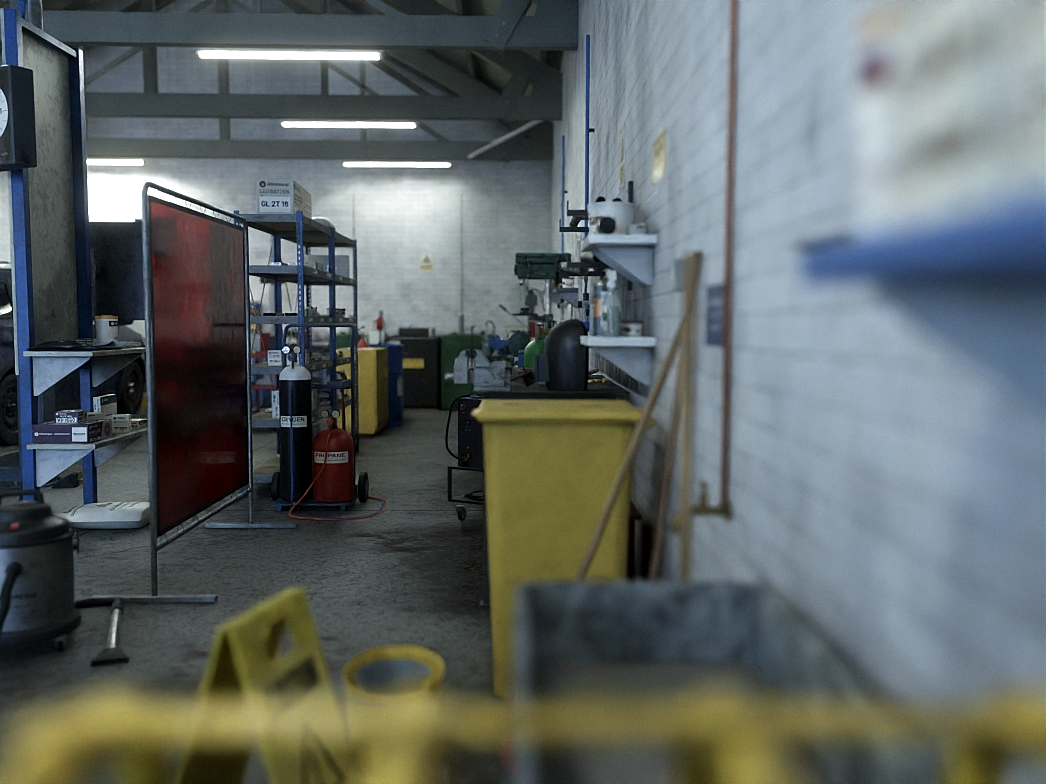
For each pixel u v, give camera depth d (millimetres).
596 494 3017
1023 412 953
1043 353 831
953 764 786
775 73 1868
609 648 1740
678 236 2980
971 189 621
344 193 14038
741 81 2151
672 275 2840
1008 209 541
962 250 596
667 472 2631
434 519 5887
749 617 1735
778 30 1849
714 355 2431
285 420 6176
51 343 5258
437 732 623
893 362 1278
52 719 640
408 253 14107
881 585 1320
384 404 10554
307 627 2173
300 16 7955
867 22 823
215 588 4364
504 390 4028
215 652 1928
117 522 5538
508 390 4035
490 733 623
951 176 649
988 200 618
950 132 652
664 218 3265
